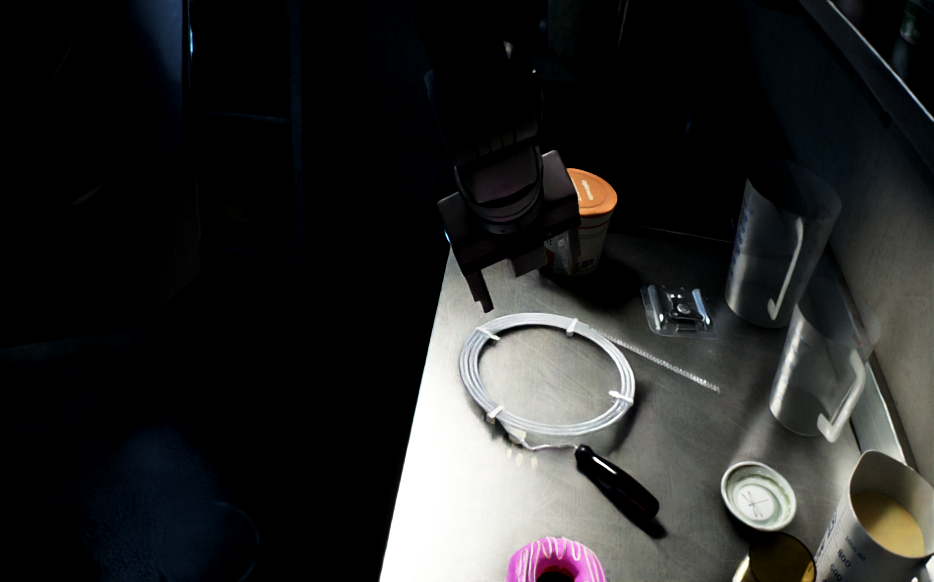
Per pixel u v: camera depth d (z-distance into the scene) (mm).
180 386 2166
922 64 566
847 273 1082
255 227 2560
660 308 1099
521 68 496
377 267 2697
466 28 480
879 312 961
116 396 2103
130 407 2078
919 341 839
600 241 1131
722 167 1502
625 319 1098
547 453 892
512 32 504
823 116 1232
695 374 1019
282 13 2418
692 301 1140
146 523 1790
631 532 813
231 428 2069
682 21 2241
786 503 836
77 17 294
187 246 428
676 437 927
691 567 780
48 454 1903
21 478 753
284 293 2540
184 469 1938
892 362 905
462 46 483
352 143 2649
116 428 2012
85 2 316
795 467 899
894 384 891
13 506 703
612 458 894
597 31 1786
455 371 985
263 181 2634
